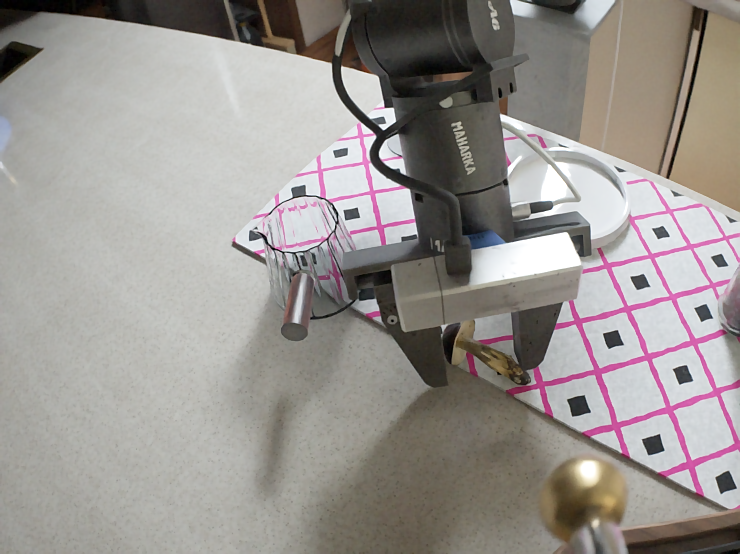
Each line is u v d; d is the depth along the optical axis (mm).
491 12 255
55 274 503
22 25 1119
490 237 287
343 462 354
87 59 835
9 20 1203
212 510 340
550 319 339
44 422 395
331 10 2573
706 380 342
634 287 402
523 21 678
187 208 532
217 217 517
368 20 268
